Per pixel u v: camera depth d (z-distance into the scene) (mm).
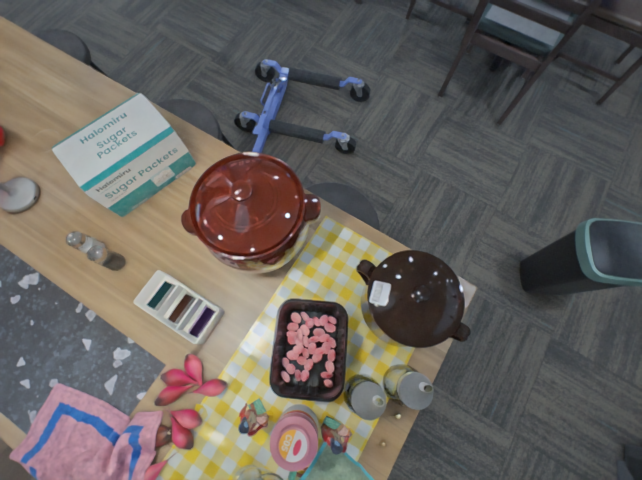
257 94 2068
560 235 1781
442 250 1752
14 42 991
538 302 1667
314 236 800
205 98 2057
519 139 1972
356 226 809
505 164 1918
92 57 2157
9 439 662
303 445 530
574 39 2224
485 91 2084
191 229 655
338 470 623
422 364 710
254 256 590
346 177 1887
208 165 861
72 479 630
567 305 1663
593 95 2078
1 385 692
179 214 817
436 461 1447
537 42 1594
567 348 1598
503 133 1985
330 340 705
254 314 742
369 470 648
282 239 606
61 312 740
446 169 1906
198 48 2185
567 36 1443
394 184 1874
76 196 832
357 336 723
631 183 1883
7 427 669
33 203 820
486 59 2166
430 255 629
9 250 785
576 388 1542
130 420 674
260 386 694
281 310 676
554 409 1514
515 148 1952
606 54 2184
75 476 590
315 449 540
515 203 1840
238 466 644
